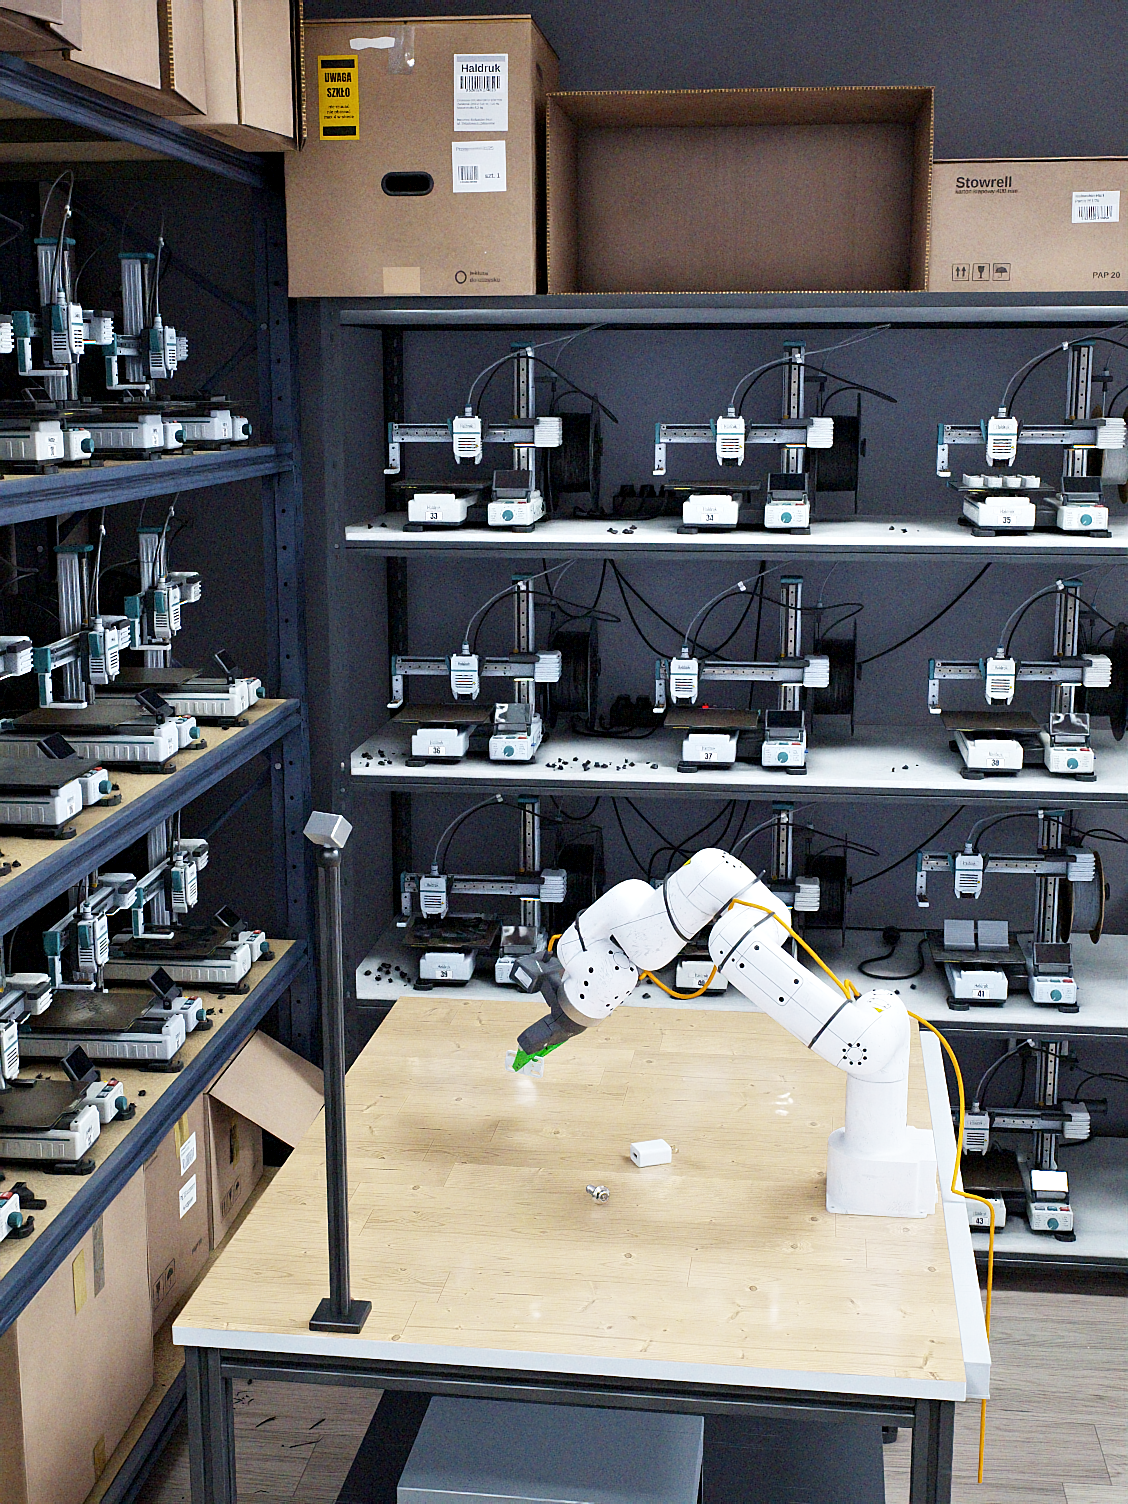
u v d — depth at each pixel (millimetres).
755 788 3697
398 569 4302
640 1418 2526
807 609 3808
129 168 3463
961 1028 3745
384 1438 2908
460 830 4545
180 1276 3569
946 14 4053
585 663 4007
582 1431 2495
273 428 3839
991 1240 2513
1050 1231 3887
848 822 4429
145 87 2739
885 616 4324
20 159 3430
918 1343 2136
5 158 3414
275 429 3839
